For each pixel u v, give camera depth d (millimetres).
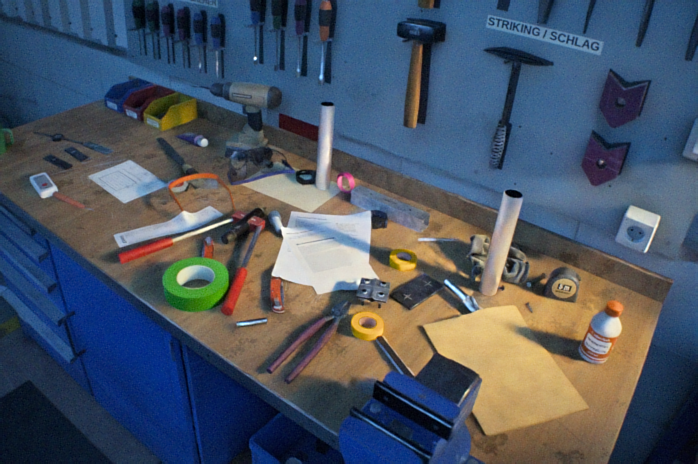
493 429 901
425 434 756
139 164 1650
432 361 869
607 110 1094
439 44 1302
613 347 1080
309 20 1508
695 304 1175
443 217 1477
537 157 1266
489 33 1215
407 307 1160
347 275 1244
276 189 1559
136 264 1241
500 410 935
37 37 2568
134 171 1609
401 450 675
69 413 1885
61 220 1374
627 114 1072
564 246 1312
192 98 1934
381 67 1430
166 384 1334
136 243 1309
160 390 1378
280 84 1673
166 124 1859
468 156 1380
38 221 1367
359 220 1427
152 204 1461
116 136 1812
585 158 1165
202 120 1951
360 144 1604
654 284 1202
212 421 1422
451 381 835
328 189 1573
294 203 1500
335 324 1092
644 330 1124
